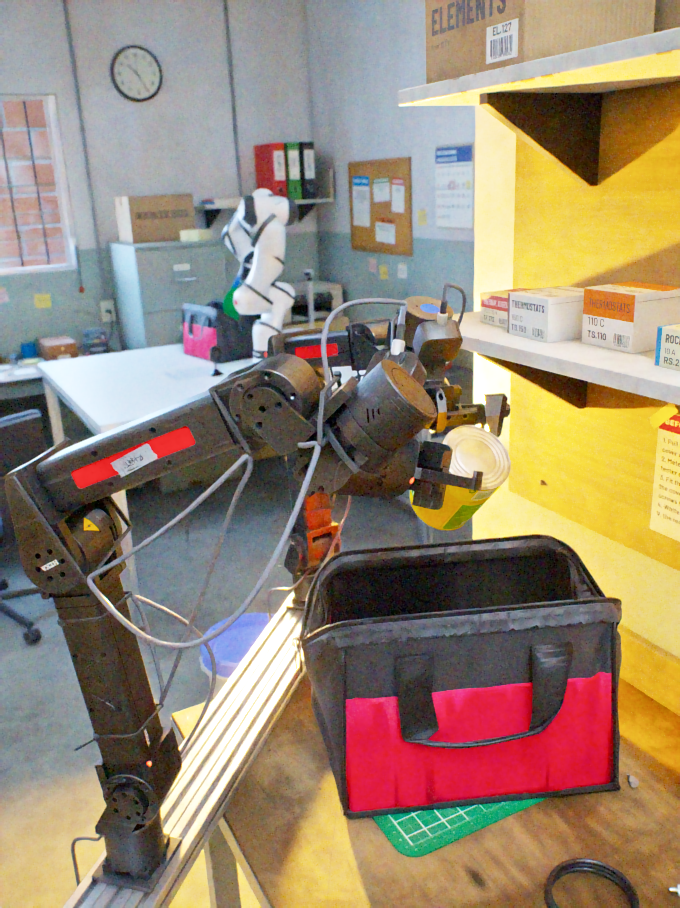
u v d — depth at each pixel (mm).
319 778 1020
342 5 4384
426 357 910
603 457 1137
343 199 4772
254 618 2629
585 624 916
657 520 1067
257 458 4955
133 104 4460
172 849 874
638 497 1092
